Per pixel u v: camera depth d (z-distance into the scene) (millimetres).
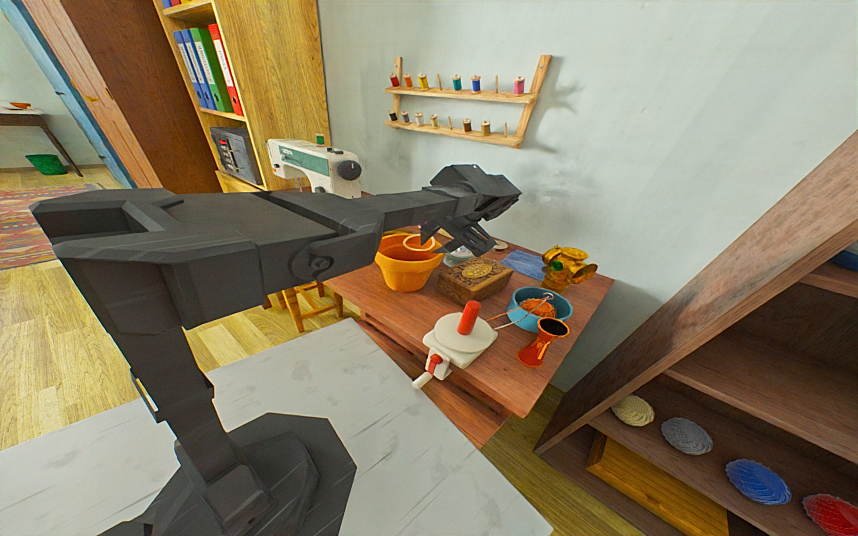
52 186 2610
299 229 130
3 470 319
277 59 956
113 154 1999
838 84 425
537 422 1022
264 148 1080
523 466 888
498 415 516
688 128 546
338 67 1036
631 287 753
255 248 103
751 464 573
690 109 533
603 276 765
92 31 1023
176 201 134
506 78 706
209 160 1486
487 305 599
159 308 111
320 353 507
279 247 116
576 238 783
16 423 861
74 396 949
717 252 607
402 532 305
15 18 1741
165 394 139
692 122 539
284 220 138
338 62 1024
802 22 419
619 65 566
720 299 439
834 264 368
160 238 94
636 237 690
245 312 1383
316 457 354
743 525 752
